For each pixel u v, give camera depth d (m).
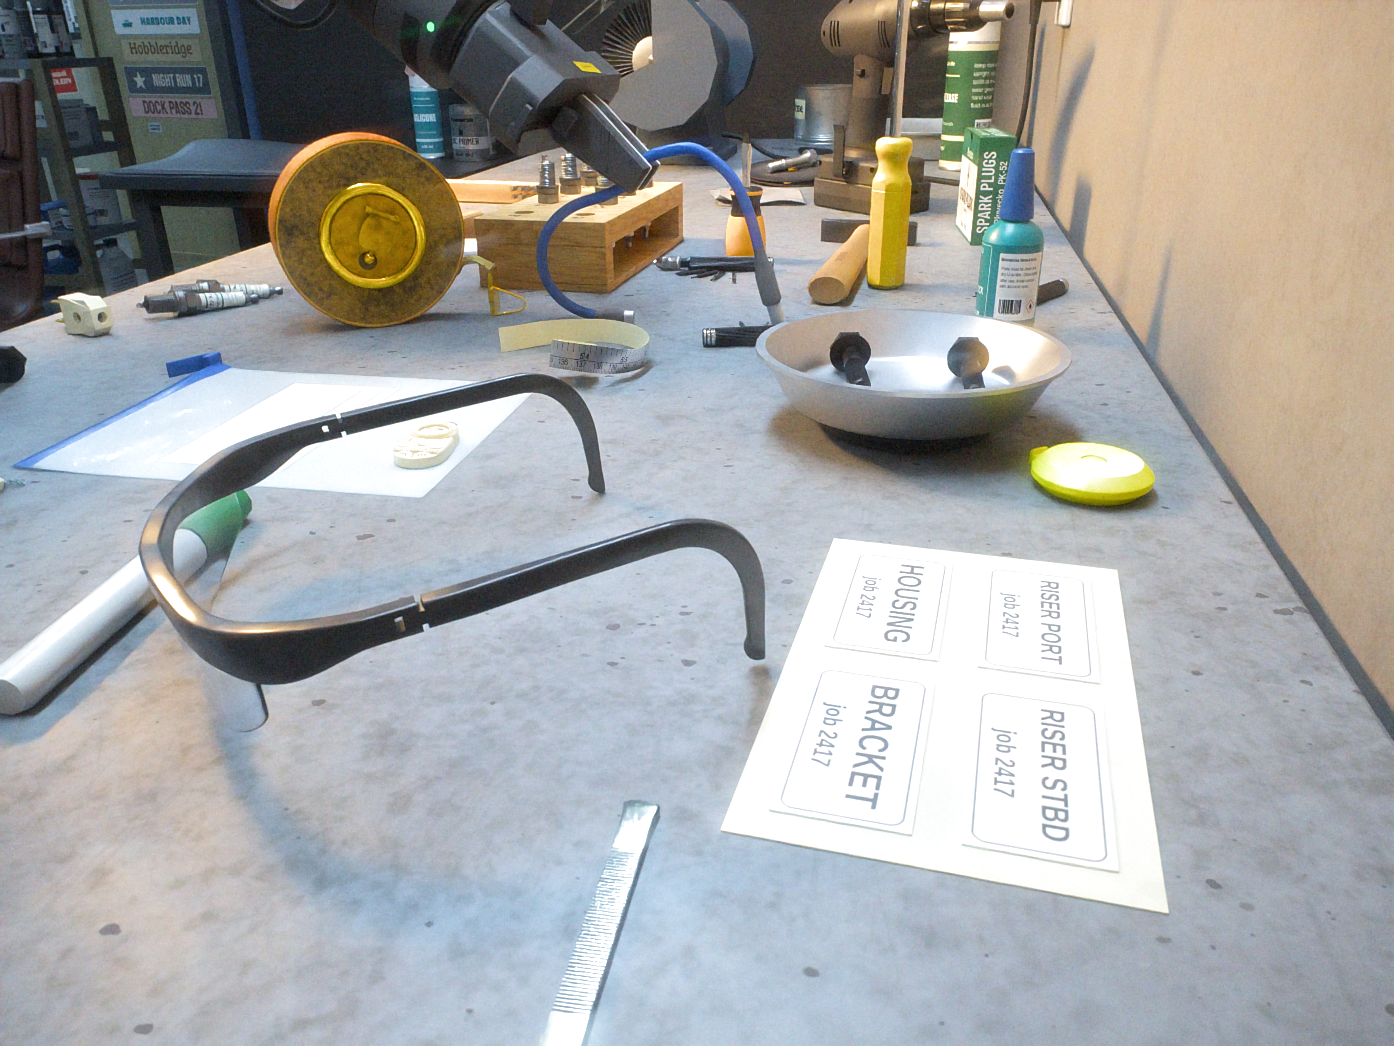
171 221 5.325
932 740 0.296
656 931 0.235
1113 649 0.338
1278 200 0.455
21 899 0.246
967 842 0.258
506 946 0.232
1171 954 0.228
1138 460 0.450
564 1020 0.211
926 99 2.385
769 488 0.460
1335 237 0.391
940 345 0.573
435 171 0.686
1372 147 0.365
